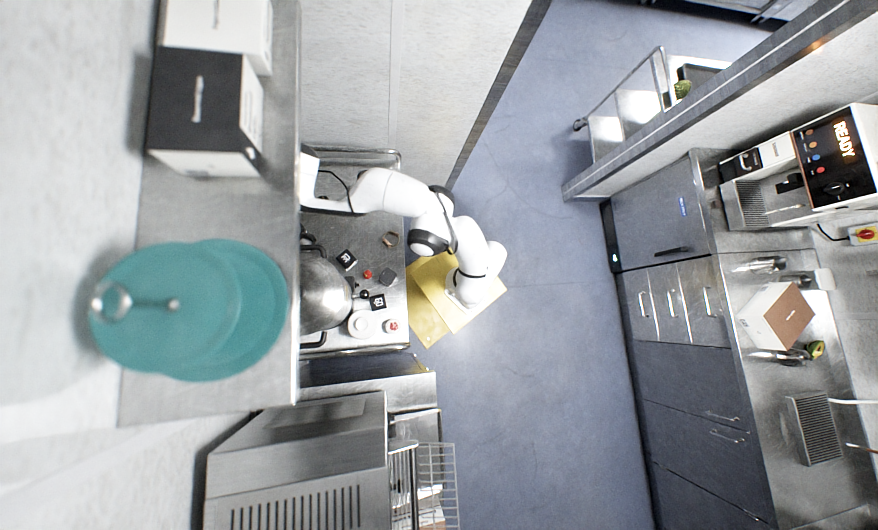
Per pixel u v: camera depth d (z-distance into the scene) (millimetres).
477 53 1022
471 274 1035
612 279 2563
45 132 432
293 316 616
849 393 1660
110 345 437
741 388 1604
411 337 2126
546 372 2294
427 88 1163
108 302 448
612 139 2573
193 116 548
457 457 2053
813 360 1706
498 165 2519
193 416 552
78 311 470
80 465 463
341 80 1091
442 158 1703
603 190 2406
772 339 1542
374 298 1253
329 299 883
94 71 511
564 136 2717
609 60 2998
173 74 553
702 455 1841
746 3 3294
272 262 615
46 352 424
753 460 1584
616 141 2579
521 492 2103
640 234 2222
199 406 556
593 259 2557
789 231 1845
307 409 997
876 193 1236
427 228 849
